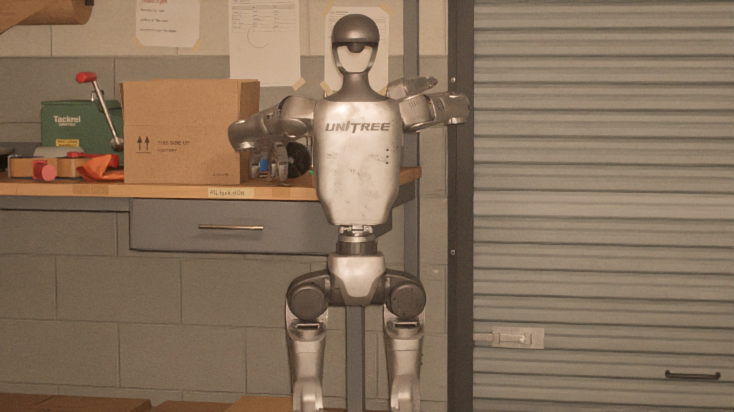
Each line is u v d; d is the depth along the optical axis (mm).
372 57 3916
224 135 4263
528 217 4782
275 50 4945
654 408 4749
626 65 4672
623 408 4765
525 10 4720
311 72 4930
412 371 3967
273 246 4188
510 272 4803
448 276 4889
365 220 3864
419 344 3959
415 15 4790
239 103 4256
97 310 5150
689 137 4656
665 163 4674
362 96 3842
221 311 5061
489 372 4845
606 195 4720
